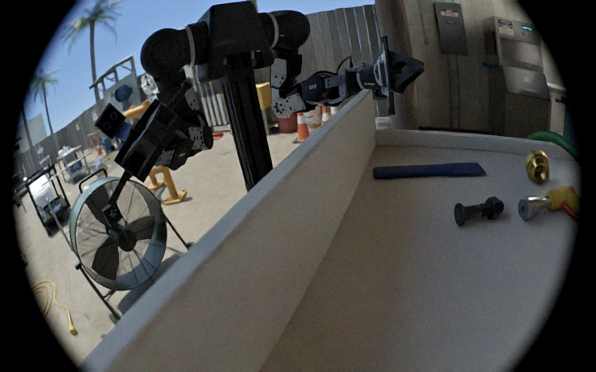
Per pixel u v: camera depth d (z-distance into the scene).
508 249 0.196
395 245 0.253
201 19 0.462
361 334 0.172
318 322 0.191
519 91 1.768
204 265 0.113
